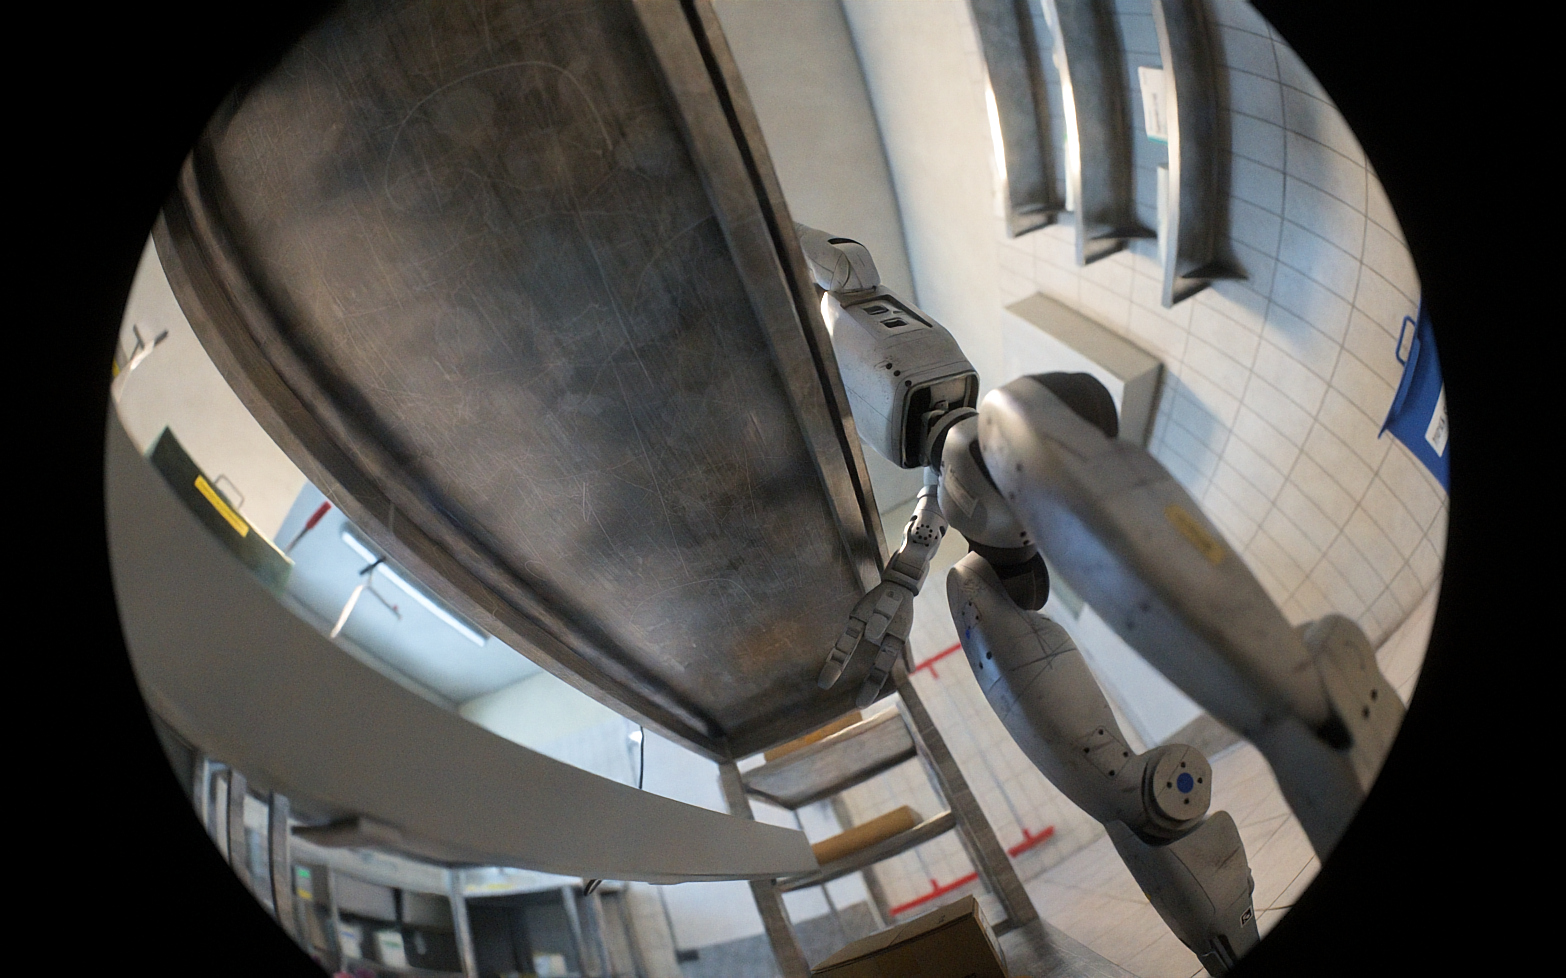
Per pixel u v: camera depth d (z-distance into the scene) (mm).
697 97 281
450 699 3944
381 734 199
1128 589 236
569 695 3775
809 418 495
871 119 2131
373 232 304
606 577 650
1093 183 1066
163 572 93
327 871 1317
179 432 816
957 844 2213
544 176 339
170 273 157
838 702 1074
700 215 407
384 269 329
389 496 462
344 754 165
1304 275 640
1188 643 200
